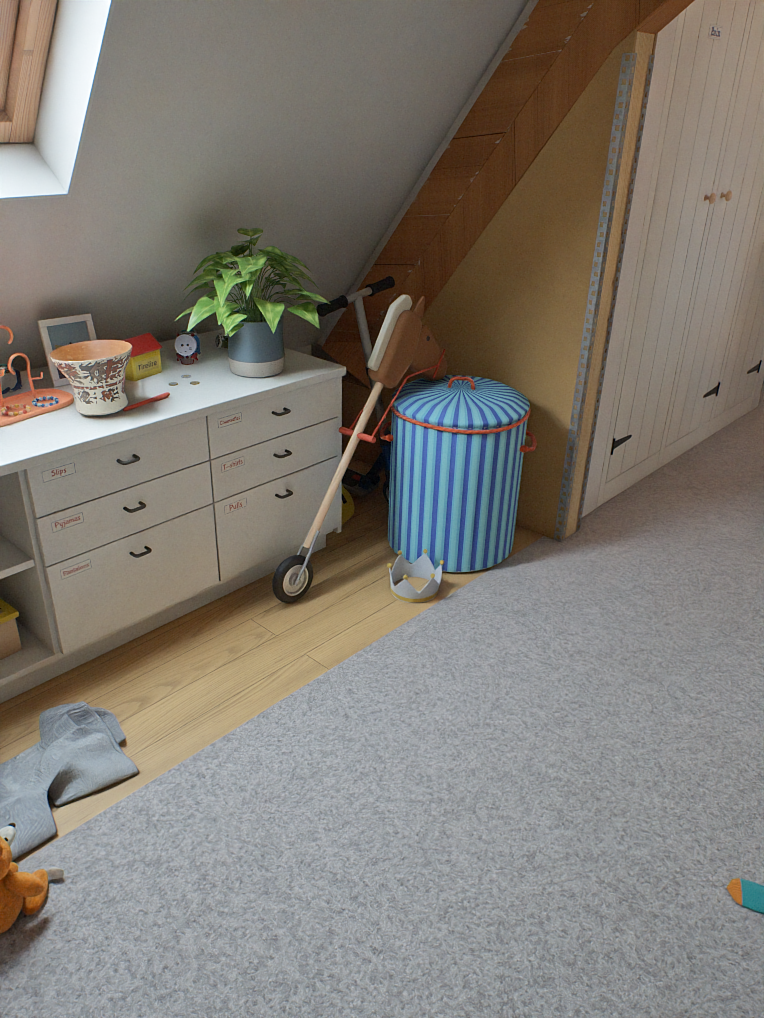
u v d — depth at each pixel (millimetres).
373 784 1659
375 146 2261
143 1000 1253
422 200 2523
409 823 1572
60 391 1945
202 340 2417
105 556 1853
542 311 2362
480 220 2402
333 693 1908
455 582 2361
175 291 2278
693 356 3014
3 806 1544
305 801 1614
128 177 1803
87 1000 1251
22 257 1816
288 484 2221
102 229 1893
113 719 1786
